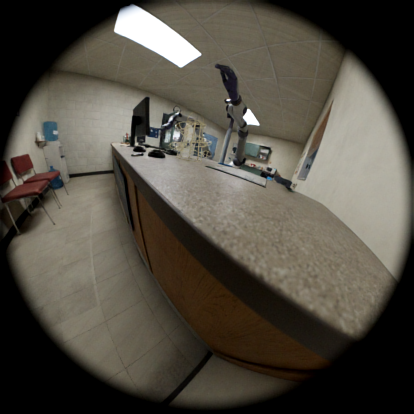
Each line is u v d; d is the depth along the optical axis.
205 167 0.369
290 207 0.180
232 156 5.600
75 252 0.607
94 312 0.352
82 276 0.492
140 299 0.548
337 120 0.442
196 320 0.263
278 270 0.053
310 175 0.888
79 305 0.334
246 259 0.059
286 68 0.768
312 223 0.134
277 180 2.044
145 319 0.448
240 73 1.171
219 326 0.161
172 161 0.348
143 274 0.719
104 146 2.106
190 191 0.136
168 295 0.462
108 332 0.300
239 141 0.844
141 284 0.644
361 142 0.186
